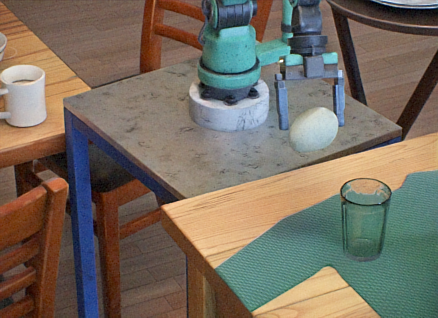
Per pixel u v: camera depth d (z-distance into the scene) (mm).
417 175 2051
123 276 3323
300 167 2159
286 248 1875
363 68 4357
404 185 2023
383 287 1792
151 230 3508
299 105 2340
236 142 2224
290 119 2294
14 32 2819
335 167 2077
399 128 2266
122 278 3316
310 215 1951
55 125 2457
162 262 3377
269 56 2331
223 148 2206
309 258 1853
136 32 4607
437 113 4081
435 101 4151
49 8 4790
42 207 2112
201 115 2259
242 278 1809
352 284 1800
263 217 1950
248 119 2252
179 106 2337
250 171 2140
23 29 2833
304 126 1791
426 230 1915
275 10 4771
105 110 2324
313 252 1866
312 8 1806
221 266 1836
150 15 3240
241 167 2151
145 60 3286
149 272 3339
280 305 1761
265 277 1812
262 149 2203
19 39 2789
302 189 2020
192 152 2194
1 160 2384
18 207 2058
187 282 2155
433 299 1768
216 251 1873
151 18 3242
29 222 2104
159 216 3034
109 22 4681
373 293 1781
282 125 1811
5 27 2842
